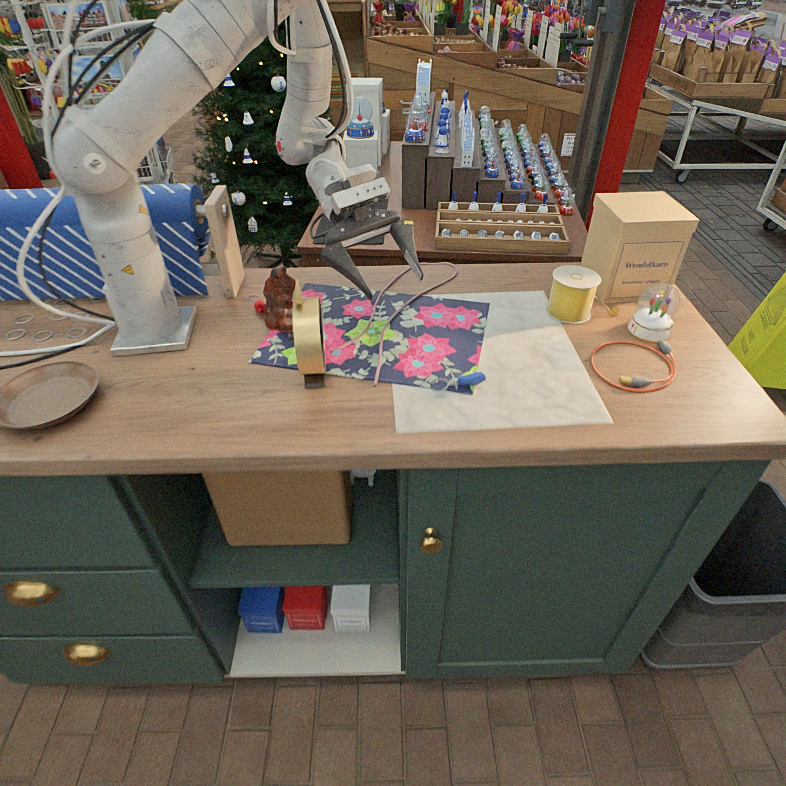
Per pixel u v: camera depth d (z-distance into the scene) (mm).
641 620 1049
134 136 676
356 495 1155
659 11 2167
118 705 1283
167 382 807
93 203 752
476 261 1634
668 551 894
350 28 3836
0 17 1795
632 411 744
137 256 778
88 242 908
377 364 830
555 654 1164
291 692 1304
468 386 787
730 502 800
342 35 3864
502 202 1828
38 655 1114
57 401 770
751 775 1153
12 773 1173
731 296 2700
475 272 1056
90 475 734
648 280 940
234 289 984
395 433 717
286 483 930
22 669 1161
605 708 1265
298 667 1246
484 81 3439
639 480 762
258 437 715
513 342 872
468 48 3681
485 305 957
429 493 772
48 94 630
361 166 827
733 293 2727
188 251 922
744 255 3044
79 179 676
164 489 904
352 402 766
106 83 1510
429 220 1792
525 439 706
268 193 2407
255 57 2028
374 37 3272
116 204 758
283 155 915
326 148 917
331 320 927
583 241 1656
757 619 1109
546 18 3643
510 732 1231
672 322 864
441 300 972
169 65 651
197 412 754
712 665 1306
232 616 1268
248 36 671
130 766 1187
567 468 741
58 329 922
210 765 1186
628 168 3821
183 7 643
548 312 937
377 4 4046
